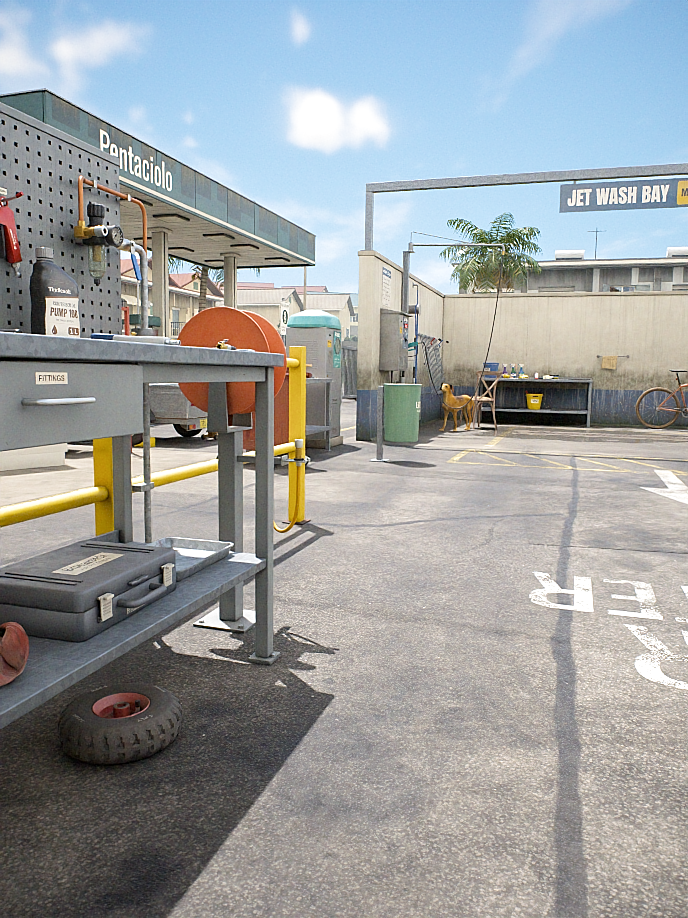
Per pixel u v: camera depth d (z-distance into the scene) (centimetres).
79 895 107.2
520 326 1226.5
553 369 1217.5
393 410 634.5
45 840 119.8
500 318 1235.4
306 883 111.0
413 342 944.8
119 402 124.8
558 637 218.8
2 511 181.2
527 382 1233.1
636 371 1177.2
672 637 220.0
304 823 126.0
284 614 235.9
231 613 225.2
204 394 216.1
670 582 279.8
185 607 152.9
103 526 223.4
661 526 385.3
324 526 373.0
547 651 207.5
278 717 165.1
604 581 278.8
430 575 284.9
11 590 133.1
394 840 121.7
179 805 130.6
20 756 145.9
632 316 1170.0
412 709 170.2
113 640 132.3
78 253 186.1
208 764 144.6
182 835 122.0
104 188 188.9
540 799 134.3
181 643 209.1
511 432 1017.6
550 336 1213.1
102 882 110.1
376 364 860.1
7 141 160.8
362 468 602.9
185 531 355.7
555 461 677.9
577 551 327.8
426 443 833.2
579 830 125.0
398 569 292.9
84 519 379.8
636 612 243.2
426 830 124.6
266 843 120.4
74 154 182.5
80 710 149.4
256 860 116.1
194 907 105.4
